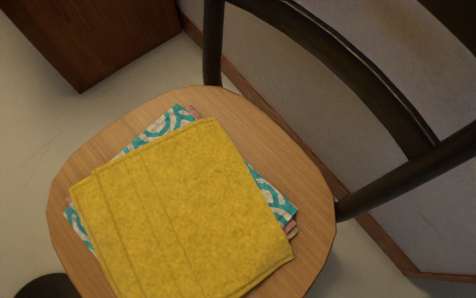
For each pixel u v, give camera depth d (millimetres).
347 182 776
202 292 362
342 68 316
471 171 402
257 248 383
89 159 450
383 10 368
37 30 718
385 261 829
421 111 420
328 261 828
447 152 241
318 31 308
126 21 902
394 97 278
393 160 551
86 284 384
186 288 363
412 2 326
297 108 752
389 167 576
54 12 714
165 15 992
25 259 801
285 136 472
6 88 1011
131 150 433
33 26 701
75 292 757
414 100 419
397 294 795
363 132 578
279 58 671
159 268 371
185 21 1035
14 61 1056
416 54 368
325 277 812
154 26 998
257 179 422
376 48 420
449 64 335
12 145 930
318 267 402
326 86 586
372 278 812
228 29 800
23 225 837
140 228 389
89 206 399
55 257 808
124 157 424
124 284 372
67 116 974
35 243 820
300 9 316
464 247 514
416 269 729
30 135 945
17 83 1020
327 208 432
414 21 340
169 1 955
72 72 908
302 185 443
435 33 326
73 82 942
